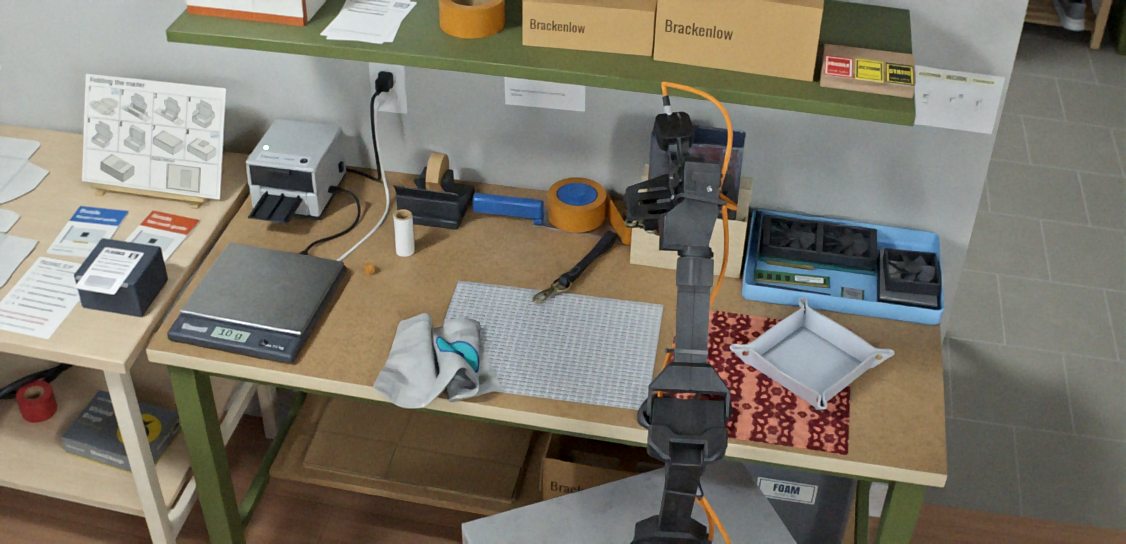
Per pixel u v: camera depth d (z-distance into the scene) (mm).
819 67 1909
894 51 1956
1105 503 2828
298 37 1966
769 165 2320
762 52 1865
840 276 2248
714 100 1677
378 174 2403
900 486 1938
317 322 2138
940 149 2224
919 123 2197
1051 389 3131
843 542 2426
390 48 1938
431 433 2618
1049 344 3266
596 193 2351
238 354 2072
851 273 2255
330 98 2431
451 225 2339
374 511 2802
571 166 2412
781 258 2270
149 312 2152
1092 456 2947
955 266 2366
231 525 2373
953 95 2155
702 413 1572
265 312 2108
